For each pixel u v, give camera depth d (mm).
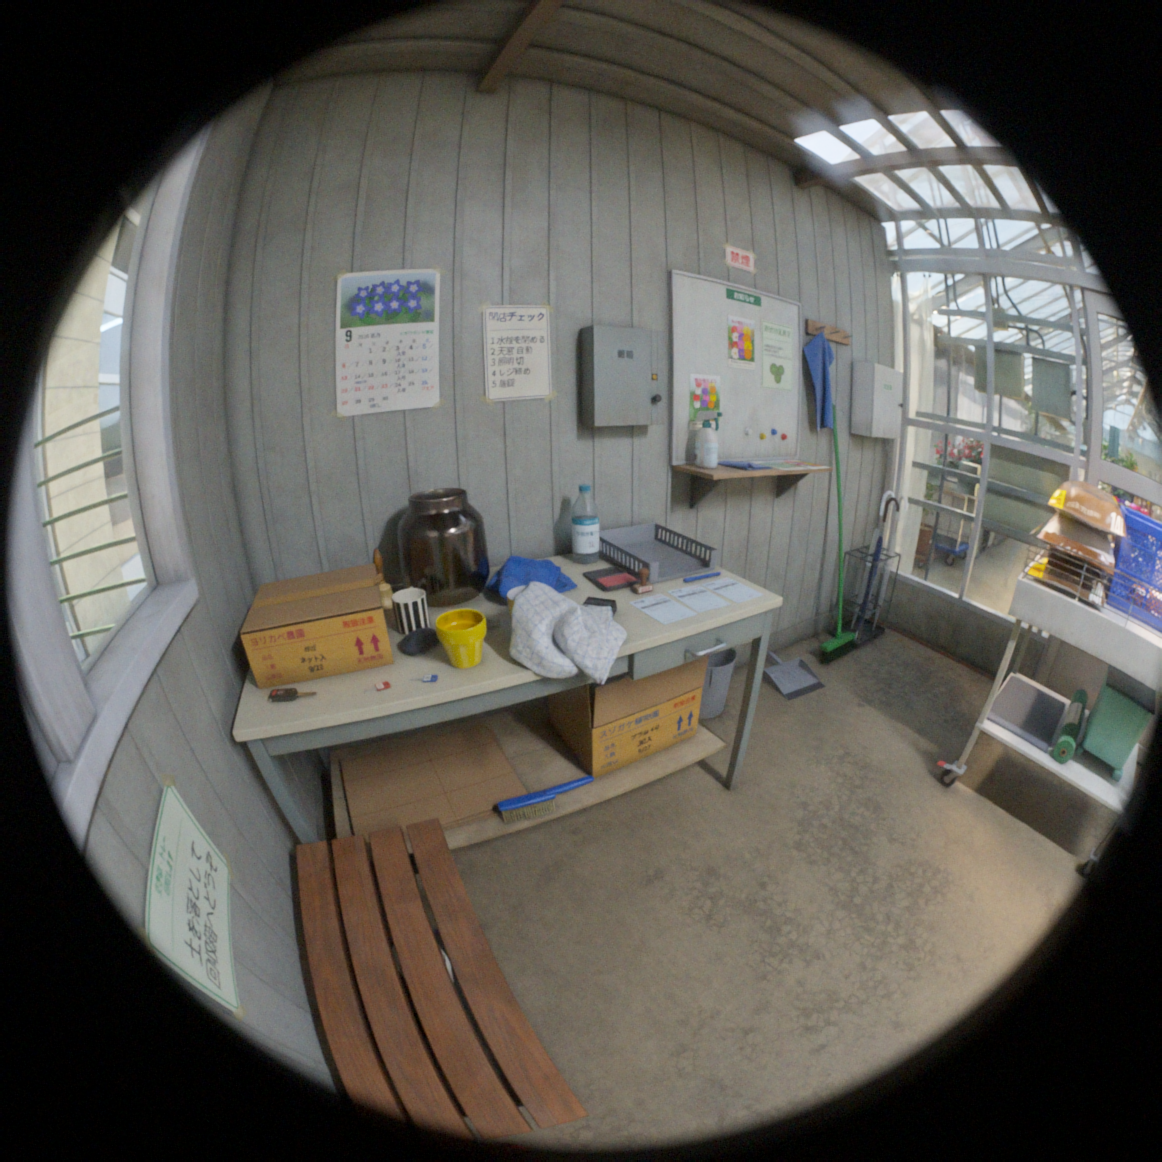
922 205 1426
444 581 1163
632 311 1445
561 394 1438
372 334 1113
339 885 691
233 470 1040
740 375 1711
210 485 848
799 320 1766
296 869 800
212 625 768
